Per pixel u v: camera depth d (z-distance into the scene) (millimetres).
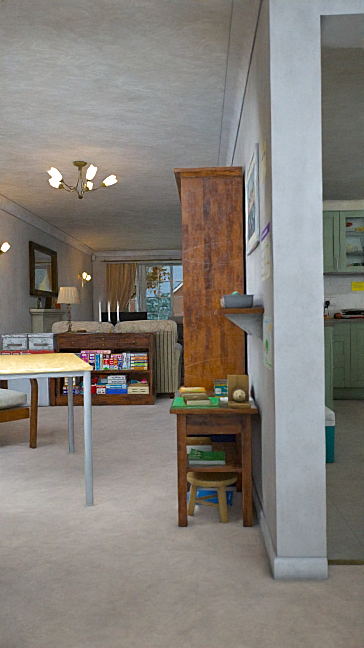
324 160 4901
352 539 2344
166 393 6895
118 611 1801
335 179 5601
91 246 10532
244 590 1925
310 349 1994
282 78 1980
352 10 1963
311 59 1974
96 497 2948
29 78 3129
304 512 2006
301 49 1975
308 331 1993
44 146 4369
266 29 2083
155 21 2548
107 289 11228
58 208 6841
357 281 6621
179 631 1681
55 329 6621
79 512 2725
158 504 2822
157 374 6402
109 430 4693
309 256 1987
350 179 5612
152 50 2825
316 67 1973
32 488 3123
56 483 3210
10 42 2719
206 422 2506
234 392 2512
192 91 3349
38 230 7711
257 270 2582
